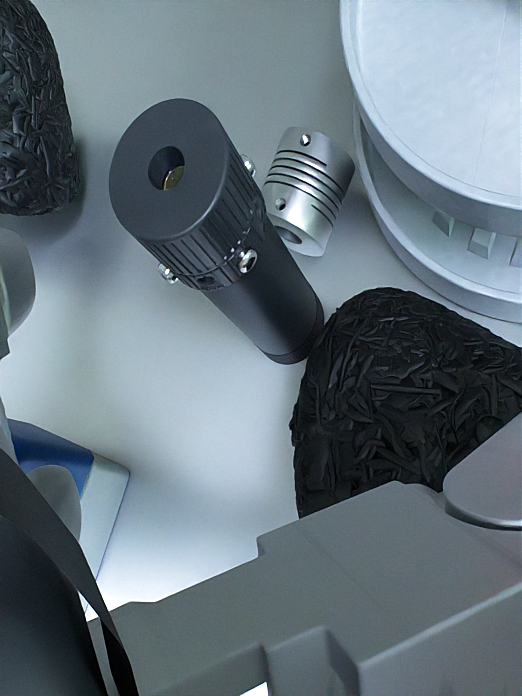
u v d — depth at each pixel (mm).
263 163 282
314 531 71
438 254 246
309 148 243
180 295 281
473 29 200
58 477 184
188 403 269
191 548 255
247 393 262
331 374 177
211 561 252
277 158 250
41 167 263
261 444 255
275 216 242
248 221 172
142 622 63
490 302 225
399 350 174
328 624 58
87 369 287
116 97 315
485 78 196
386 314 185
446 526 68
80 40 330
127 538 264
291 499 247
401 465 161
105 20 327
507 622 58
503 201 175
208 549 253
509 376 161
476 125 193
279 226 259
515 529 67
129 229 160
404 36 207
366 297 194
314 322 245
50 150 266
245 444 257
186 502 260
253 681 58
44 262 307
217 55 302
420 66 203
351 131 273
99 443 278
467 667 57
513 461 78
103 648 60
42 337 298
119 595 260
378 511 73
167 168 168
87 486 243
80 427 282
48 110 265
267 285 199
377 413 167
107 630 53
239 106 292
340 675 57
